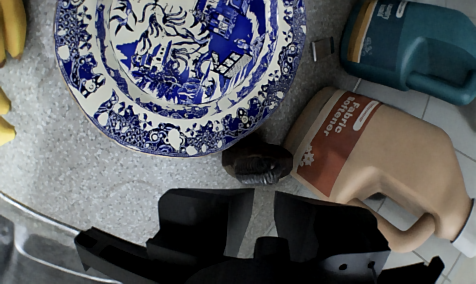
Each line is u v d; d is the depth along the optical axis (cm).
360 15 24.0
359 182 18.9
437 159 12.9
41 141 13.2
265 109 22.2
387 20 20.1
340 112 23.2
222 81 20.1
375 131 18.9
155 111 17.2
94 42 12.2
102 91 13.8
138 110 16.2
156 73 16.6
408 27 17.4
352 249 5.5
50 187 14.8
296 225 8.8
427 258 15.6
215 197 7.3
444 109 19.8
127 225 21.3
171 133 18.3
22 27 7.7
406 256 18.0
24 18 7.7
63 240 16.9
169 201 7.3
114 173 18.4
